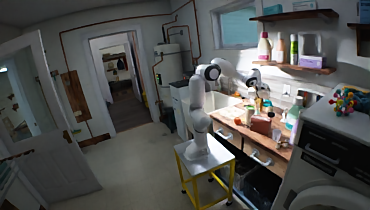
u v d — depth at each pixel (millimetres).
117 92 7002
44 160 1323
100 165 2231
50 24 1881
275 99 1364
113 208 1485
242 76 1170
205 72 931
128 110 4446
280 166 818
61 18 1940
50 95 1203
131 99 5492
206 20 1938
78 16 2069
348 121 358
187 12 2280
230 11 1626
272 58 1265
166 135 2881
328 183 391
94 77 2534
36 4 1220
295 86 1127
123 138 2964
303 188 498
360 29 500
